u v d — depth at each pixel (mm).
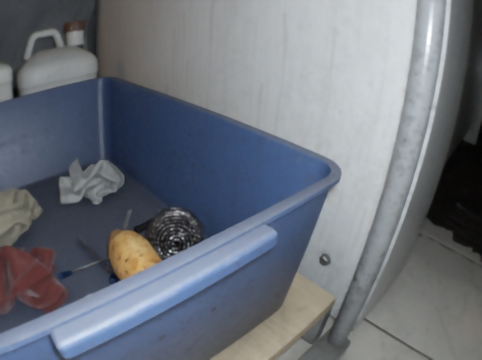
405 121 248
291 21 348
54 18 639
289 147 312
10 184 501
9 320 277
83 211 476
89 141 598
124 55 668
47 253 349
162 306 151
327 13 311
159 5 521
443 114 303
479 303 474
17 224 380
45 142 532
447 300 493
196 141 415
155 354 206
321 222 412
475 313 454
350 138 345
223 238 187
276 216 212
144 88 489
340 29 307
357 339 437
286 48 367
